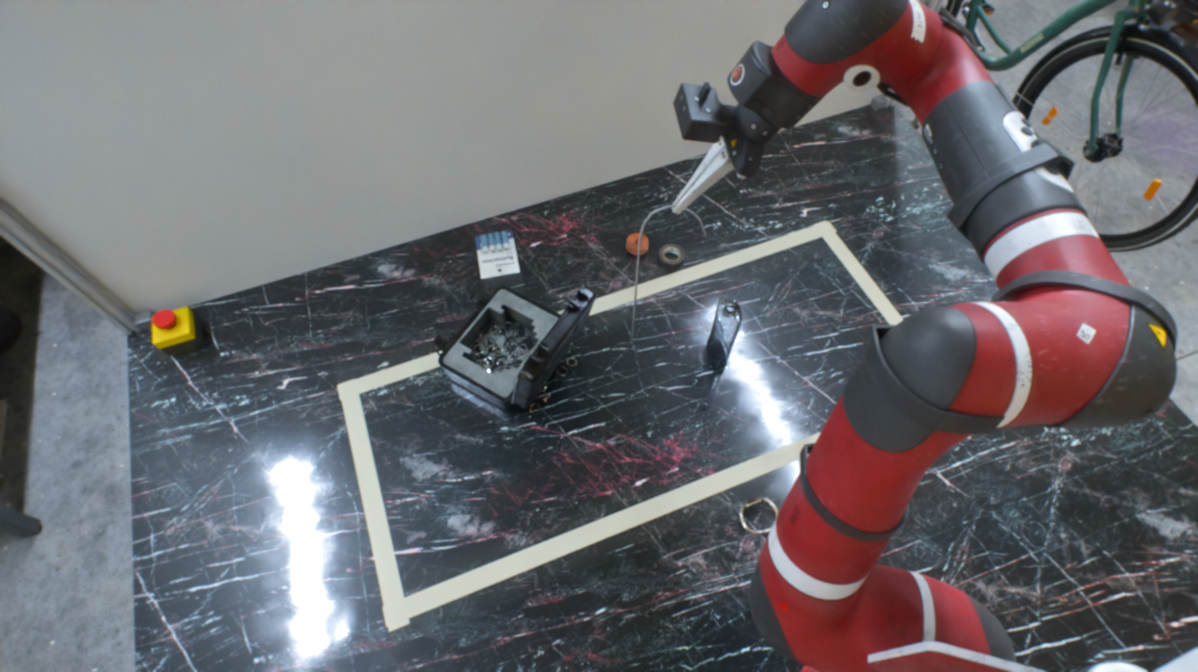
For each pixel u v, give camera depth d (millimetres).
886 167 1605
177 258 1265
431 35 1096
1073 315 509
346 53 1065
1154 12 1843
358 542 1124
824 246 1474
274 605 1071
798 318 1372
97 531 1832
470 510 1155
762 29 1369
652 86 1378
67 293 2249
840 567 633
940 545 1131
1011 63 2317
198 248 1265
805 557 648
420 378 1291
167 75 987
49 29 883
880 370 521
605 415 1252
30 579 1765
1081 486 1188
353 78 1104
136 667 1023
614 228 1497
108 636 1694
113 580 1765
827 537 616
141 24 919
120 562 1789
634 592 1086
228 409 1252
